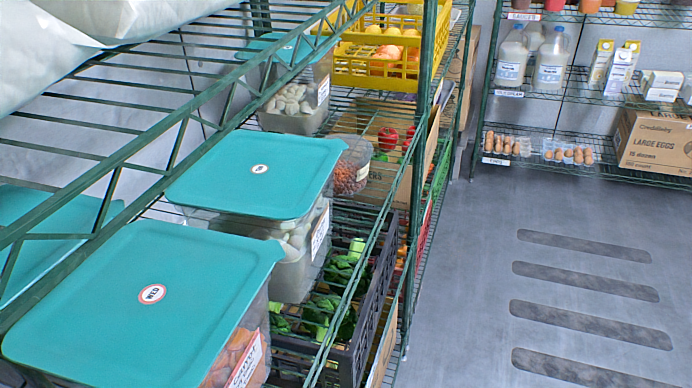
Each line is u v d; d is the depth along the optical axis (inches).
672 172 93.56
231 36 13.77
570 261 84.61
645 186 103.50
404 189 56.58
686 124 87.64
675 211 95.89
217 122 43.76
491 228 92.81
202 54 39.84
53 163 27.76
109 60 30.47
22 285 17.16
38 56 9.12
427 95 45.42
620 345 69.69
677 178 105.79
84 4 11.88
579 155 96.52
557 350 69.23
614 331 71.75
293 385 37.89
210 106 42.24
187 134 39.69
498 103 112.86
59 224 20.28
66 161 28.61
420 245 72.10
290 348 34.82
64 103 27.80
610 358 67.91
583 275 81.62
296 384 37.66
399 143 71.99
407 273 57.57
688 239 88.74
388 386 65.08
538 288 79.42
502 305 76.54
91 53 10.36
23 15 8.84
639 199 99.58
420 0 59.79
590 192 102.11
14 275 17.74
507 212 96.95
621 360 67.59
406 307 61.25
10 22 8.60
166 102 36.46
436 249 88.11
